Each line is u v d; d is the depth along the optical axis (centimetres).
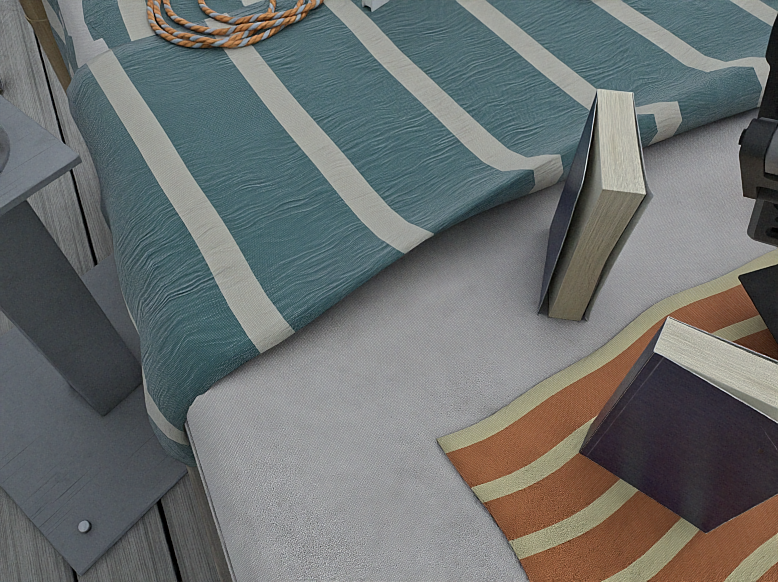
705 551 49.6
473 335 60.2
